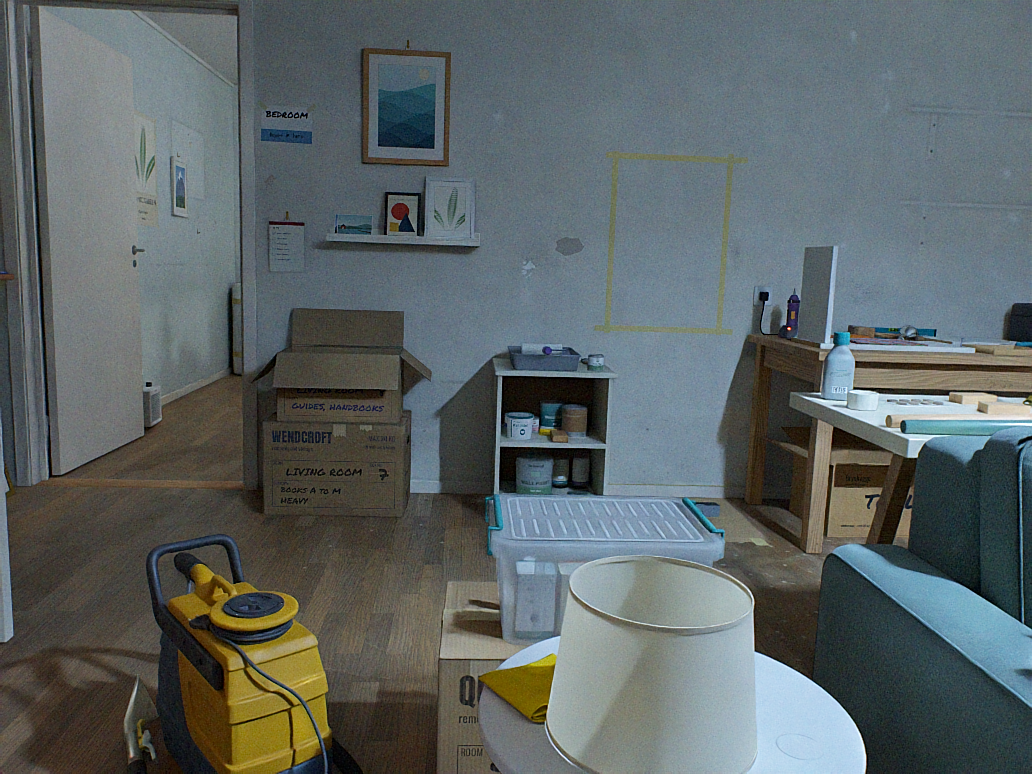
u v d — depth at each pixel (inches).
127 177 169.33
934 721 39.43
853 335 133.28
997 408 66.37
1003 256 145.30
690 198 140.49
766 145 139.96
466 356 142.14
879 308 145.32
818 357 114.89
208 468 156.38
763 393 141.84
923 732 40.29
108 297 162.59
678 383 145.11
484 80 135.62
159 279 217.03
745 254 142.47
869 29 138.17
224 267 274.98
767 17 136.88
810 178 141.23
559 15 134.84
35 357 140.50
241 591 66.40
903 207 142.94
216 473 152.98
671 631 32.23
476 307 141.01
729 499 147.41
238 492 141.15
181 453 167.45
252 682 56.01
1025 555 44.23
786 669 43.23
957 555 48.00
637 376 144.48
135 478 147.68
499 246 139.73
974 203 143.59
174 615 63.27
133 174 172.07
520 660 43.20
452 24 134.04
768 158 140.30
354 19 133.02
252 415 140.93
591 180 139.05
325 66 133.81
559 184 138.82
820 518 119.48
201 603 63.86
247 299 138.03
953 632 39.86
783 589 106.01
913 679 41.38
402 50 133.22
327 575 105.41
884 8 137.81
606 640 33.24
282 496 128.97
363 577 105.16
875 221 143.00
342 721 72.15
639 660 32.54
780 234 142.33
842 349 70.27
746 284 143.26
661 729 32.42
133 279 173.58
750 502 144.60
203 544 69.73
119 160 165.53
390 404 128.13
